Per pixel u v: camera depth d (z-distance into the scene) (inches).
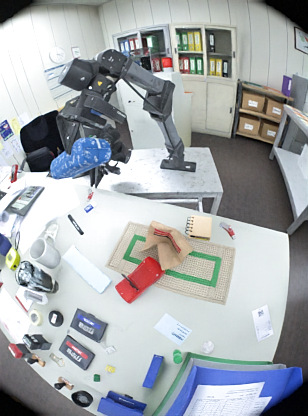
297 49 27.44
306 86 34.17
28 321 13.95
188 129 70.06
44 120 46.06
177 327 13.43
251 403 3.27
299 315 26.29
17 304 15.45
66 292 16.89
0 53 22.10
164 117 19.84
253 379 5.07
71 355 11.28
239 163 71.09
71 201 26.76
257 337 10.55
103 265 18.92
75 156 12.18
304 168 48.10
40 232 23.31
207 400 4.84
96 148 12.25
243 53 51.50
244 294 14.21
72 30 45.40
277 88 57.33
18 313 14.52
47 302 15.96
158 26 46.53
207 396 5.13
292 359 17.43
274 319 11.26
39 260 16.41
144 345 12.54
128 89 53.10
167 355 11.55
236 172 67.29
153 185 29.49
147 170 32.44
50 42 40.45
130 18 52.22
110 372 10.49
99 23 56.10
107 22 56.09
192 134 92.89
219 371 6.50
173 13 44.13
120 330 13.79
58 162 14.27
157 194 28.75
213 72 63.11
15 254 19.49
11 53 27.06
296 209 40.06
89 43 61.61
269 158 70.74
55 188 29.73
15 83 38.85
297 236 42.90
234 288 14.93
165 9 42.54
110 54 10.22
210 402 4.63
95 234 21.94
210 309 14.06
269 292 13.47
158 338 12.91
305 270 34.50
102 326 13.72
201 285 15.84
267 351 9.05
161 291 16.20
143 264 17.05
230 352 10.44
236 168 69.00
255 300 13.42
